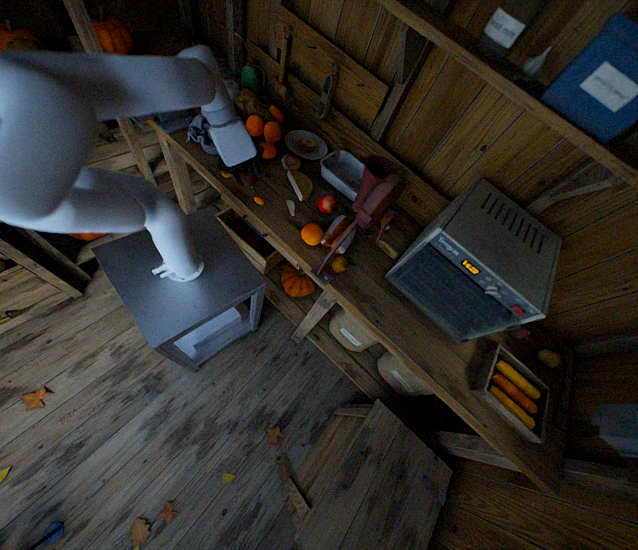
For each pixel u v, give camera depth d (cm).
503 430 71.0
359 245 87.9
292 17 86.8
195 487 109.7
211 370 132.5
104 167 113.7
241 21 108.3
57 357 116.5
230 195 83.1
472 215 66.6
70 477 100.4
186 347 120.8
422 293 78.0
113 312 131.7
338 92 92.3
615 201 68.7
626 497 61.7
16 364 111.3
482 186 75.7
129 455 108.4
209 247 90.7
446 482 93.2
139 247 83.2
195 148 86.5
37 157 29.9
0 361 110.2
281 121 102.8
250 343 144.7
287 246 79.1
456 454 101.0
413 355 73.7
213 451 117.3
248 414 128.2
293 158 94.3
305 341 154.9
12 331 116.1
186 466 112.1
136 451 109.6
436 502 89.1
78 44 92.7
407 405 132.1
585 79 46.8
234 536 106.3
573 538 63.7
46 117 29.1
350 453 88.3
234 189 83.1
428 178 97.5
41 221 39.4
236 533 106.9
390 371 124.2
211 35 123.2
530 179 77.6
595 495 66.3
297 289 131.3
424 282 73.9
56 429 105.5
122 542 96.6
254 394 133.2
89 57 36.3
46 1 89.4
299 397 138.9
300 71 104.7
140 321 73.2
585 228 76.3
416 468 92.4
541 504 74.0
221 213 133.9
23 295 108.0
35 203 31.6
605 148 49.5
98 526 96.7
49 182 31.9
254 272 91.3
